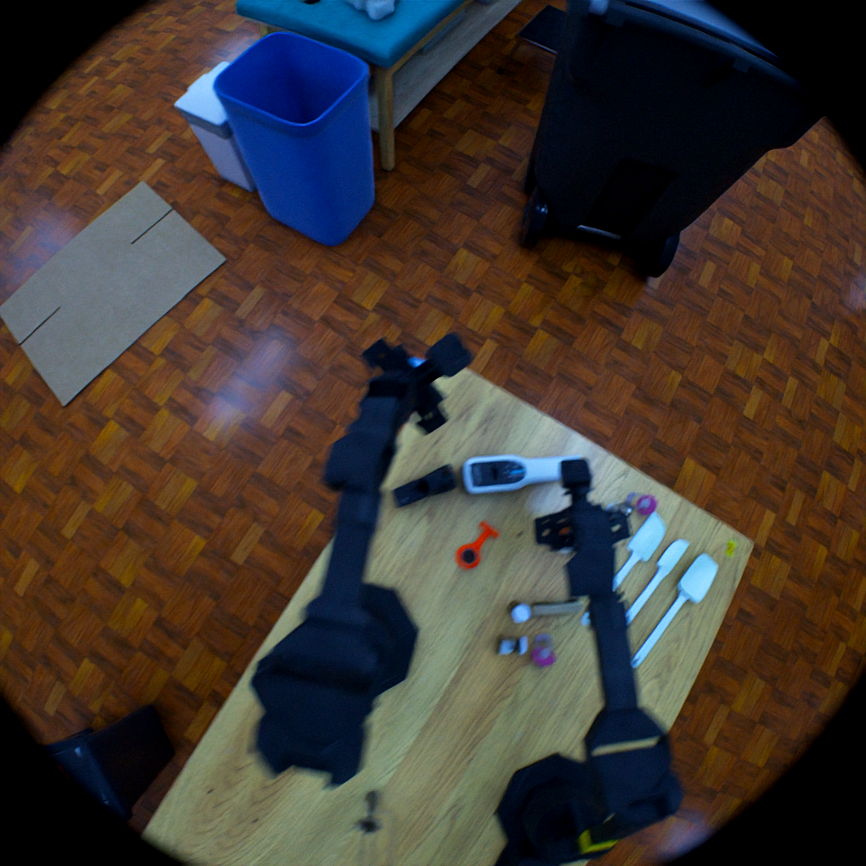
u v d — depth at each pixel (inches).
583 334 69.70
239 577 59.04
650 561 32.73
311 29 52.86
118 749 42.86
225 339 66.90
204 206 72.40
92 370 64.55
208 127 59.53
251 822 27.17
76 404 63.48
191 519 60.51
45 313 66.43
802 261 75.88
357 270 70.57
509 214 74.37
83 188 72.73
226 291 68.78
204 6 86.29
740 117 40.60
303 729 13.86
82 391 63.99
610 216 66.42
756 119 40.06
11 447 61.39
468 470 31.54
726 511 64.07
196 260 69.57
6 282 67.82
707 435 66.74
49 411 63.01
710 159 47.23
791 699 57.59
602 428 66.23
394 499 33.01
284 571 59.53
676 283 72.85
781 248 76.22
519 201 75.12
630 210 63.69
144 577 58.32
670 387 68.30
